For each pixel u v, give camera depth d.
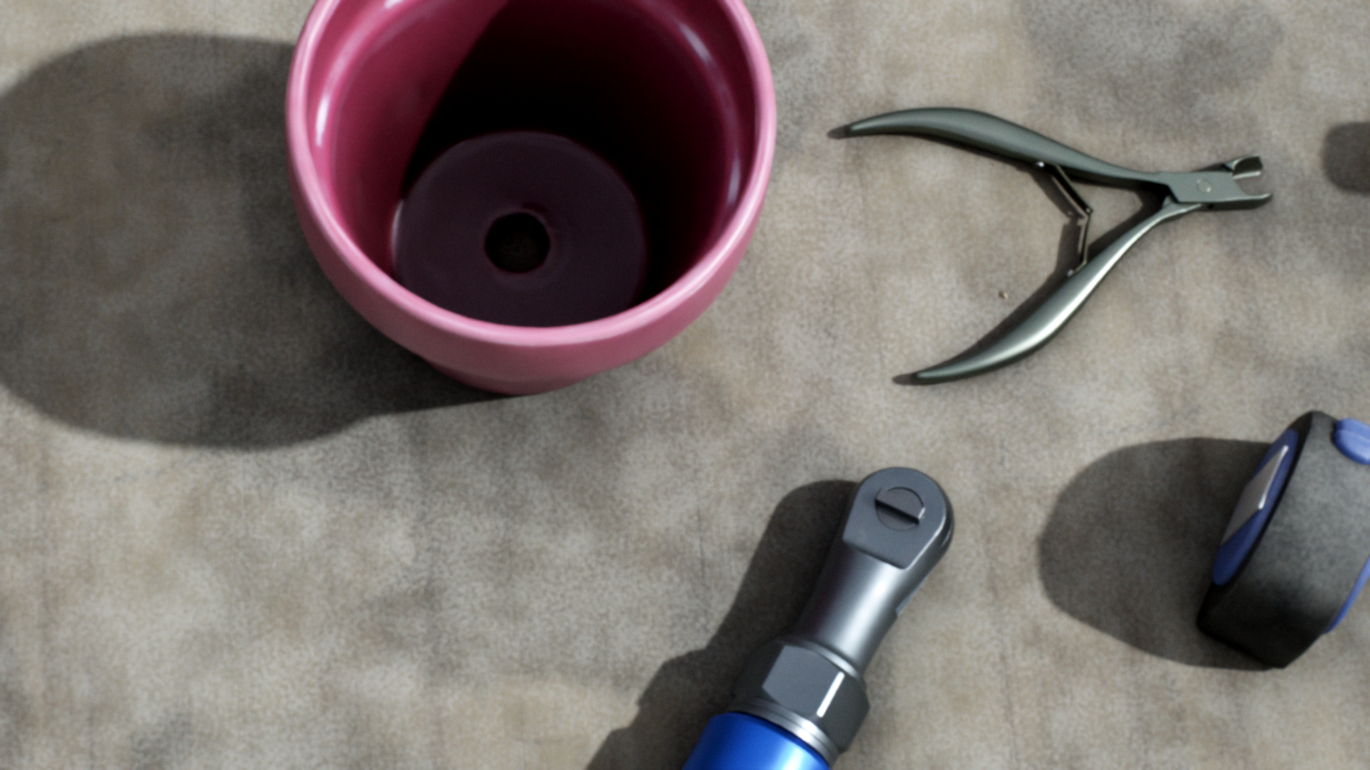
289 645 0.914
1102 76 1.000
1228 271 0.982
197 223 0.956
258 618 0.916
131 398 0.935
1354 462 0.894
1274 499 0.893
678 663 0.923
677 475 0.943
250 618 0.916
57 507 0.922
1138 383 0.966
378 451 0.937
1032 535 0.946
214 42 0.976
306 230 0.847
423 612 0.921
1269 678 0.938
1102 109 0.996
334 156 0.874
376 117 0.910
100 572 0.916
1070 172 0.983
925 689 0.927
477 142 0.959
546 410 0.946
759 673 0.891
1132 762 0.926
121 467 0.928
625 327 0.824
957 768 0.920
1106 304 0.974
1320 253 0.986
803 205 0.976
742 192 0.841
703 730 0.917
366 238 0.915
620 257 0.952
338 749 0.905
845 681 0.887
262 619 0.916
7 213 0.951
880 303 0.967
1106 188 0.987
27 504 0.921
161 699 0.906
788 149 0.982
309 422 0.938
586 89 0.940
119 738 0.901
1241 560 0.899
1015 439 0.956
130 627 0.912
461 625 0.921
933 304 0.969
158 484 0.927
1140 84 1.001
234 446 0.933
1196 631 0.941
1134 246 0.981
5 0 0.974
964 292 0.971
